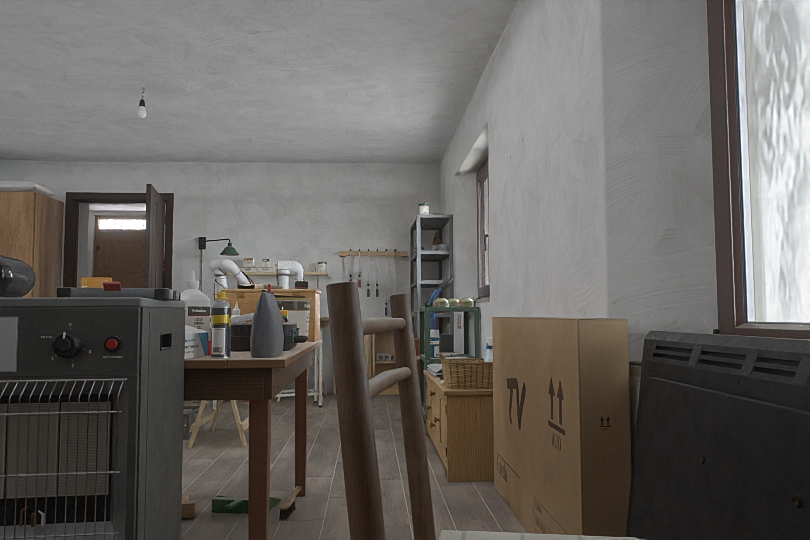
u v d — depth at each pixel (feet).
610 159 7.016
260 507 5.976
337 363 2.212
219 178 22.635
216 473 11.101
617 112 6.999
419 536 3.534
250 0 10.945
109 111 16.893
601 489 6.028
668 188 6.637
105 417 4.440
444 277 21.940
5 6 11.155
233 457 12.334
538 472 7.523
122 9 11.323
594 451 6.048
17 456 4.025
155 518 4.666
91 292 4.492
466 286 18.909
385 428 15.380
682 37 6.635
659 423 5.075
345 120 17.673
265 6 11.154
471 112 16.159
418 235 19.620
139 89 15.242
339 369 2.207
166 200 22.419
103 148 20.619
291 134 19.033
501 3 11.118
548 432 7.115
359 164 22.962
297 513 8.860
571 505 6.301
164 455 4.922
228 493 9.858
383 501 9.408
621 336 6.137
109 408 4.447
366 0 10.919
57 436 4.065
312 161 22.709
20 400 4.395
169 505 5.091
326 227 22.757
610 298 6.936
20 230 20.225
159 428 4.768
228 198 22.607
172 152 21.358
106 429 4.436
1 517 4.331
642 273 6.746
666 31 6.735
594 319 6.152
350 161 22.755
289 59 13.520
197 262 22.395
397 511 8.932
